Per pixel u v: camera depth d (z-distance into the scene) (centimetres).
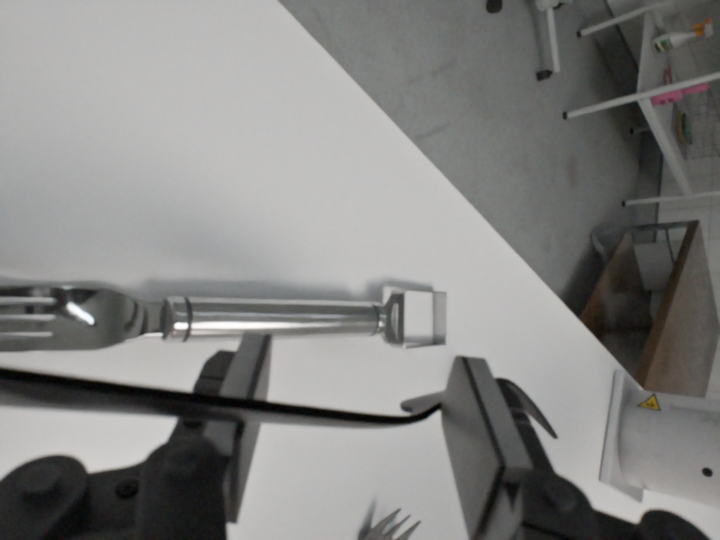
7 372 5.1
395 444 25.8
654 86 207.0
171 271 17.8
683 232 254.2
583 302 219.5
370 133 25.5
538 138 195.2
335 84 23.9
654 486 44.7
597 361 45.6
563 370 40.4
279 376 20.9
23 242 14.7
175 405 6.7
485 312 32.4
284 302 19.3
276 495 20.5
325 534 22.3
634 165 279.6
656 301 248.8
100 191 16.3
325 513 22.3
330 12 119.6
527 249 184.6
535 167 192.2
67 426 15.3
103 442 16.0
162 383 17.4
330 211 23.3
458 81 157.2
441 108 150.1
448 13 155.1
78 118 15.9
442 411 12.4
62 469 6.9
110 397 5.9
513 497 8.3
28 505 6.3
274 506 20.5
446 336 29.3
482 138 165.8
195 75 18.8
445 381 29.1
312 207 22.6
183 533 6.3
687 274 180.2
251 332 11.1
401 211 26.9
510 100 180.6
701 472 41.0
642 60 197.3
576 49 227.3
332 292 23.2
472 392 10.3
